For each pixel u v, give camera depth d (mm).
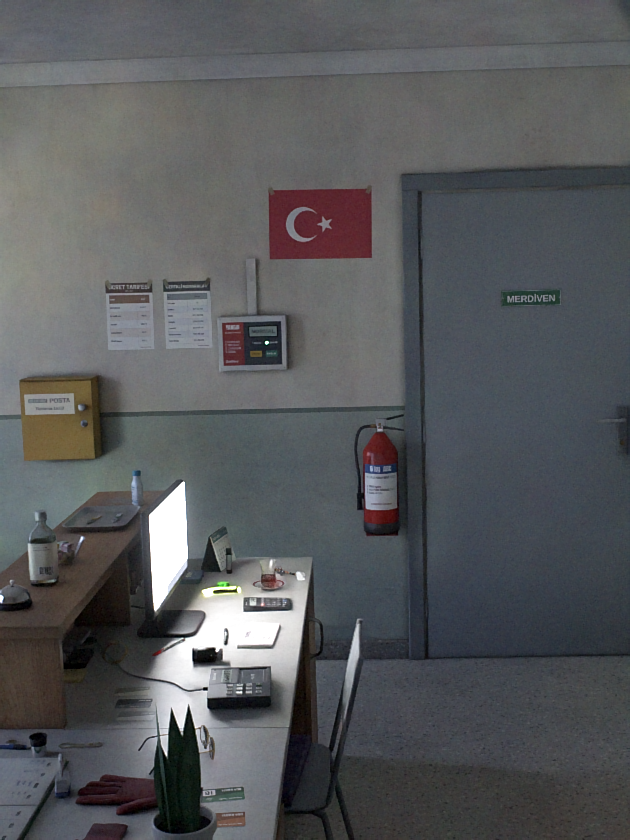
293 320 4794
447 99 4645
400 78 4641
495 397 4791
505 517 4859
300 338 4804
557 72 4613
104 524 3368
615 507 4834
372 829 3434
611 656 4916
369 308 4775
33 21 3903
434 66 4613
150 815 2032
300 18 3980
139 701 2588
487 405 4797
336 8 3846
